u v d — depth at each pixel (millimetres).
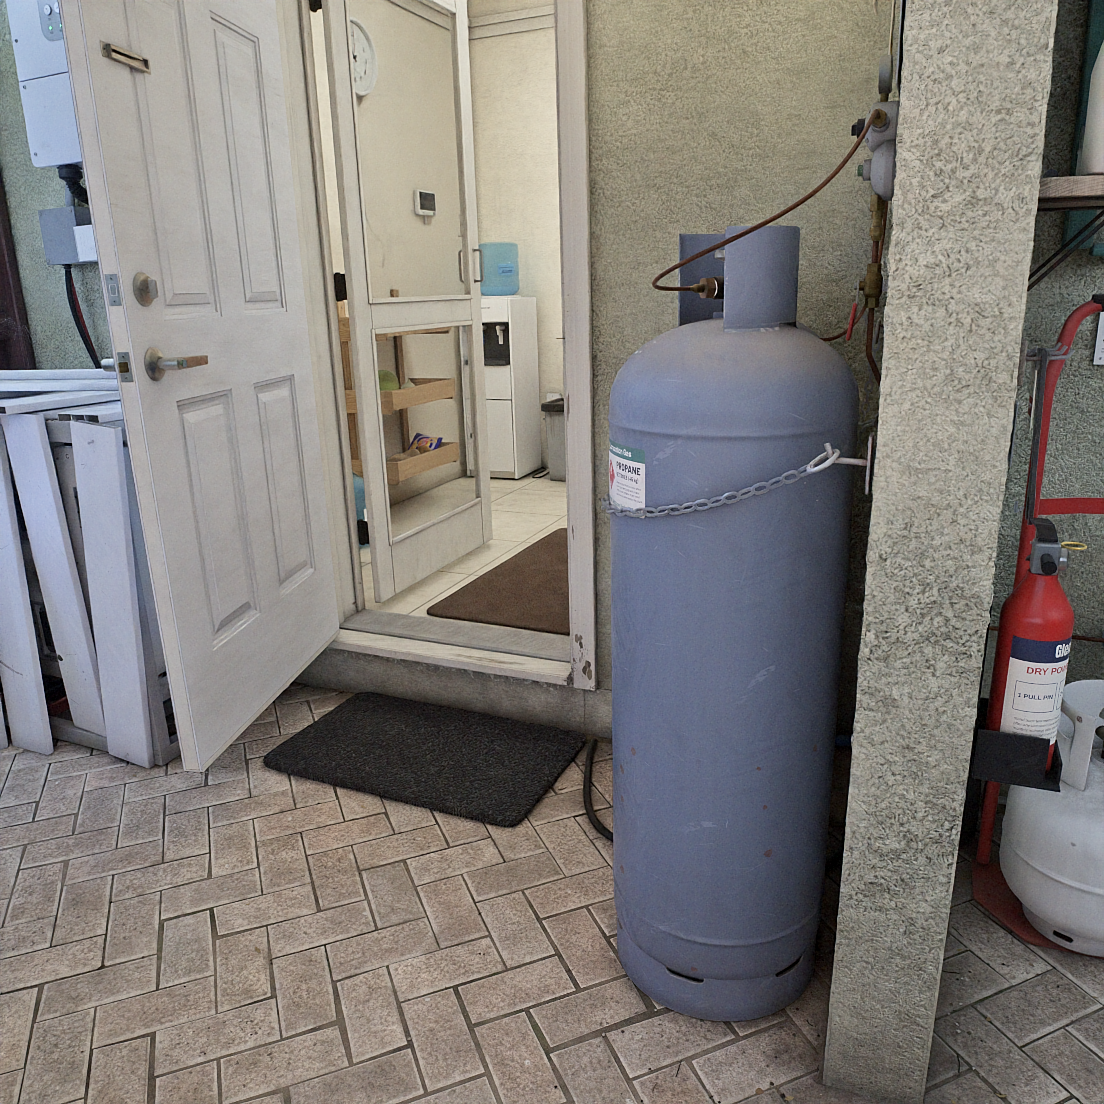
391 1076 1374
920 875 1177
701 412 1173
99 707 2352
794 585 1238
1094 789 1499
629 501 1290
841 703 2115
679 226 1954
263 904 1779
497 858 1906
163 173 1725
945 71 914
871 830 1189
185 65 1802
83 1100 1344
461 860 1902
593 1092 1337
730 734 1297
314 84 2420
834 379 1199
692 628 1265
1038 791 1557
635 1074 1369
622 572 1345
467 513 3358
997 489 1010
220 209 1941
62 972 1605
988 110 907
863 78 1732
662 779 1365
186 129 1807
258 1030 1468
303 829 2035
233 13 1974
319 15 3491
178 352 1791
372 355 2702
